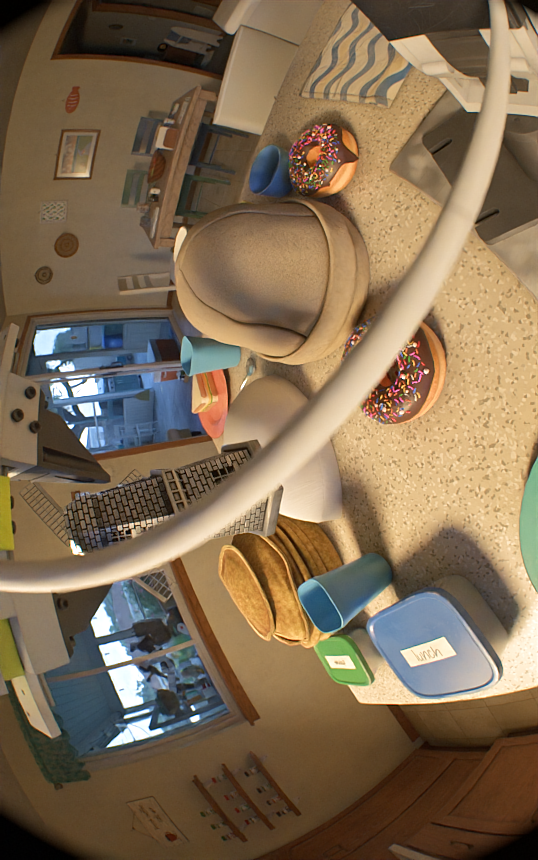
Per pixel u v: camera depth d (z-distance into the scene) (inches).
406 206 9.17
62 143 68.34
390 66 6.35
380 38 5.94
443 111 5.99
